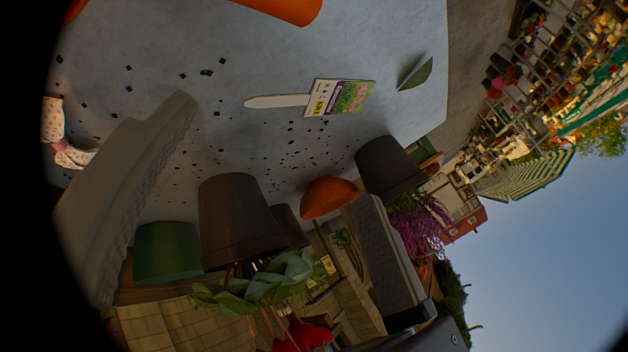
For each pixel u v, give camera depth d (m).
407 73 0.201
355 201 0.125
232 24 0.080
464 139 7.185
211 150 0.146
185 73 0.083
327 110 0.185
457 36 1.535
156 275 0.127
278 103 0.145
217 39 0.081
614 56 3.789
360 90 0.184
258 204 0.189
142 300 0.135
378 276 0.086
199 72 0.089
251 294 0.116
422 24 0.147
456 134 5.370
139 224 0.154
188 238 0.207
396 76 0.196
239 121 0.140
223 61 0.093
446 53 0.200
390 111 0.256
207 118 0.118
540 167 3.882
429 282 0.677
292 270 0.160
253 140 0.168
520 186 3.898
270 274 0.126
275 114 0.157
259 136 0.169
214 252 0.128
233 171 0.190
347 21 0.116
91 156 0.053
